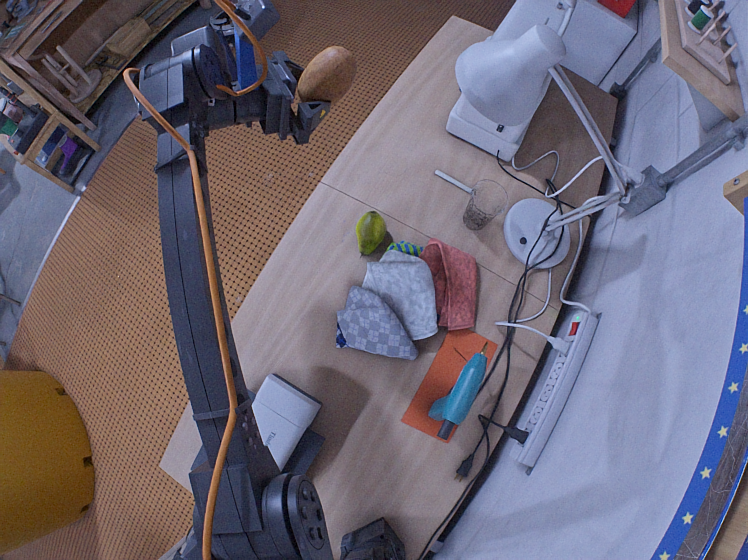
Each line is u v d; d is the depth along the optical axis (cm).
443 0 188.9
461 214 72.4
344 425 62.8
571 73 83.7
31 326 137.7
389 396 64.1
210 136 161.7
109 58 163.3
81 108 153.6
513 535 41.8
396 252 65.7
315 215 72.3
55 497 90.9
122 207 153.2
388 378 64.9
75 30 138.7
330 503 59.1
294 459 58.3
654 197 49.2
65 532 110.1
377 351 64.2
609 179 77.6
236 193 153.6
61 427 110.9
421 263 59.8
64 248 148.4
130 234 149.6
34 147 117.5
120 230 150.2
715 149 33.8
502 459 61.9
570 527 32.4
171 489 122.1
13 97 92.1
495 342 66.3
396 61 172.6
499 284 69.0
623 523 25.2
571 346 54.9
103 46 165.3
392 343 63.2
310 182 154.4
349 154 75.7
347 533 55.8
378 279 64.2
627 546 22.5
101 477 120.9
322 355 65.9
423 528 57.8
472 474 60.4
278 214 150.9
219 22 166.3
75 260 146.7
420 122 77.8
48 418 105.8
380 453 61.6
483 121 66.2
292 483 19.9
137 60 182.0
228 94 32.7
